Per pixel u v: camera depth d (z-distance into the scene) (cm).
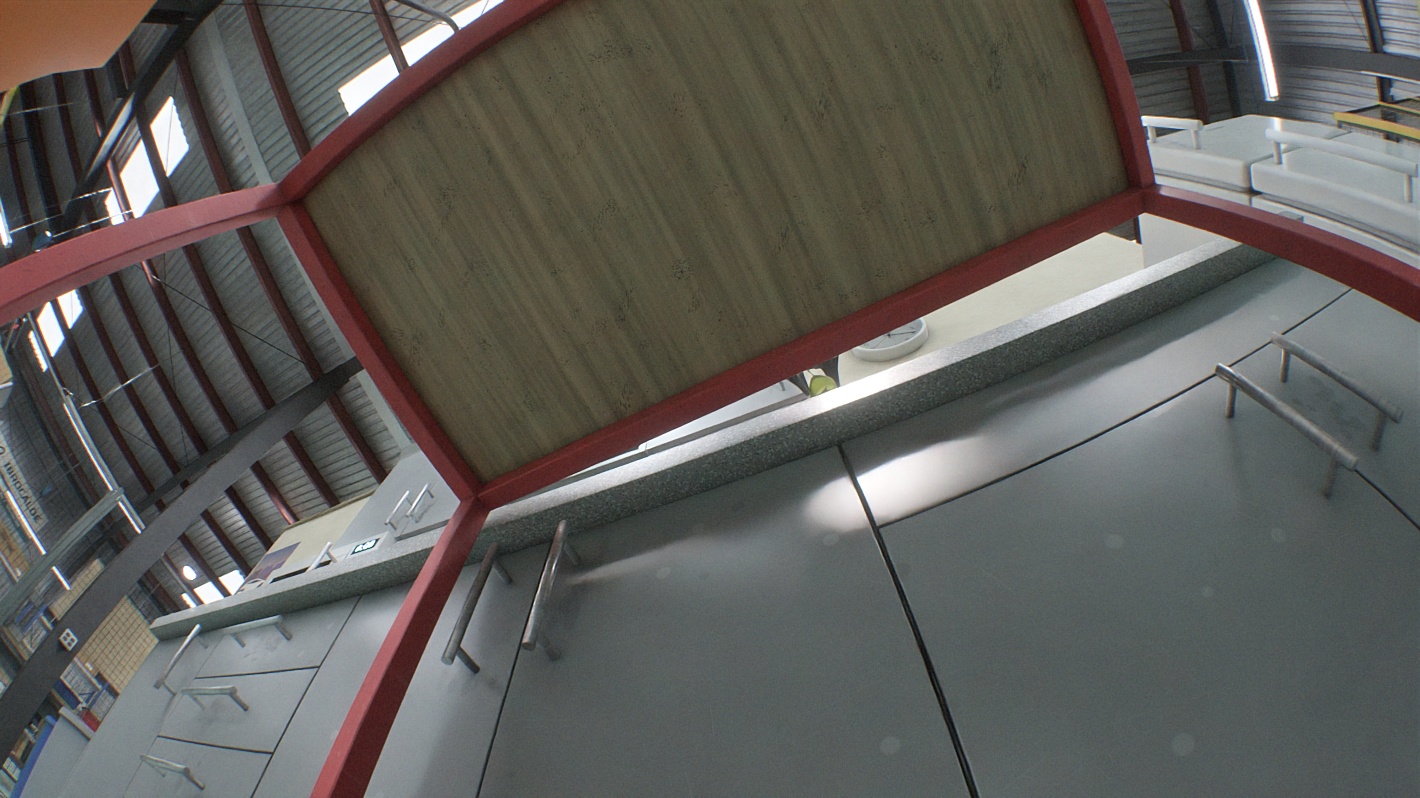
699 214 50.5
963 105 45.0
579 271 52.9
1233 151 64.3
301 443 668.5
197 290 569.7
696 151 48.0
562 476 59.9
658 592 48.0
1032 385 50.6
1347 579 16.2
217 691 49.9
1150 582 26.9
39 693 126.7
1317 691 13.4
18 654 132.6
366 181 48.3
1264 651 17.9
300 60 446.8
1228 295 45.1
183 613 80.9
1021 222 49.8
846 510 47.6
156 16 308.8
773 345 56.1
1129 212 45.8
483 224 50.7
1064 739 22.2
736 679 36.5
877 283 53.2
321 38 442.6
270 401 635.5
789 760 29.2
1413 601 10.7
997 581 33.9
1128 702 21.6
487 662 47.4
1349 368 26.4
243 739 45.8
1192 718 18.3
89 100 407.8
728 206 50.2
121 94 376.0
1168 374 41.3
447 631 54.0
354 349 53.4
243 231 515.4
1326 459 23.2
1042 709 24.5
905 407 55.5
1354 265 19.0
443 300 54.0
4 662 116.1
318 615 67.6
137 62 408.3
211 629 78.0
